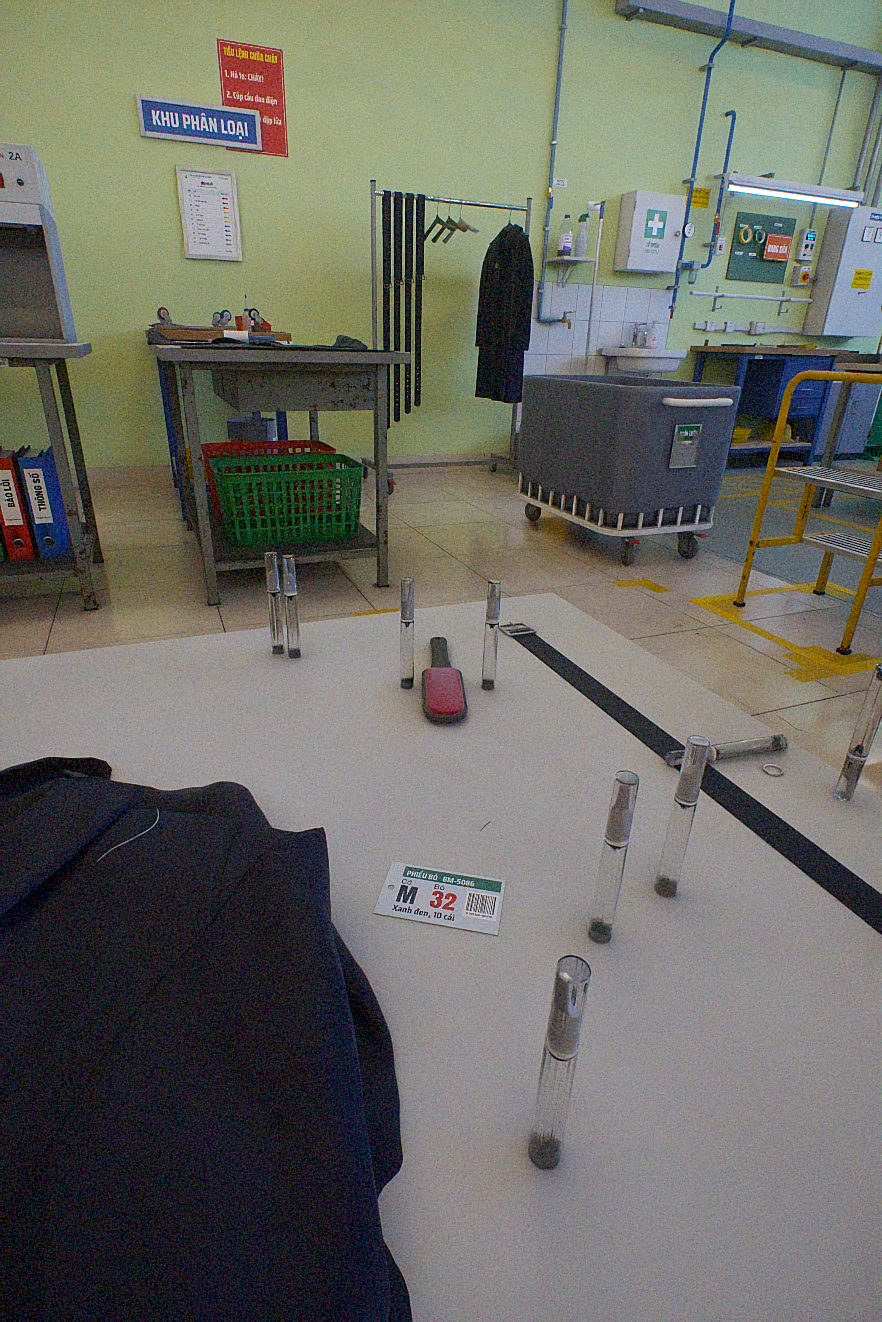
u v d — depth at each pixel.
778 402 4.959
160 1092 0.361
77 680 0.882
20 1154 0.344
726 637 2.143
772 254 4.944
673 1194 0.363
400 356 2.101
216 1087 0.363
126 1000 0.415
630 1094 0.412
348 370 2.150
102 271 3.547
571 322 4.634
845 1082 0.421
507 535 3.207
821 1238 0.347
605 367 4.864
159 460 4.015
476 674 0.926
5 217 1.890
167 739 0.759
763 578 2.704
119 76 3.265
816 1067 0.430
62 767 0.704
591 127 4.172
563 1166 0.374
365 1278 0.294
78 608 2.231
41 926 0.472
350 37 3.542
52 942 0.460
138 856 0.511
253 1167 0.329
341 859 0.591
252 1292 0.286
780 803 0.679
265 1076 0.366
